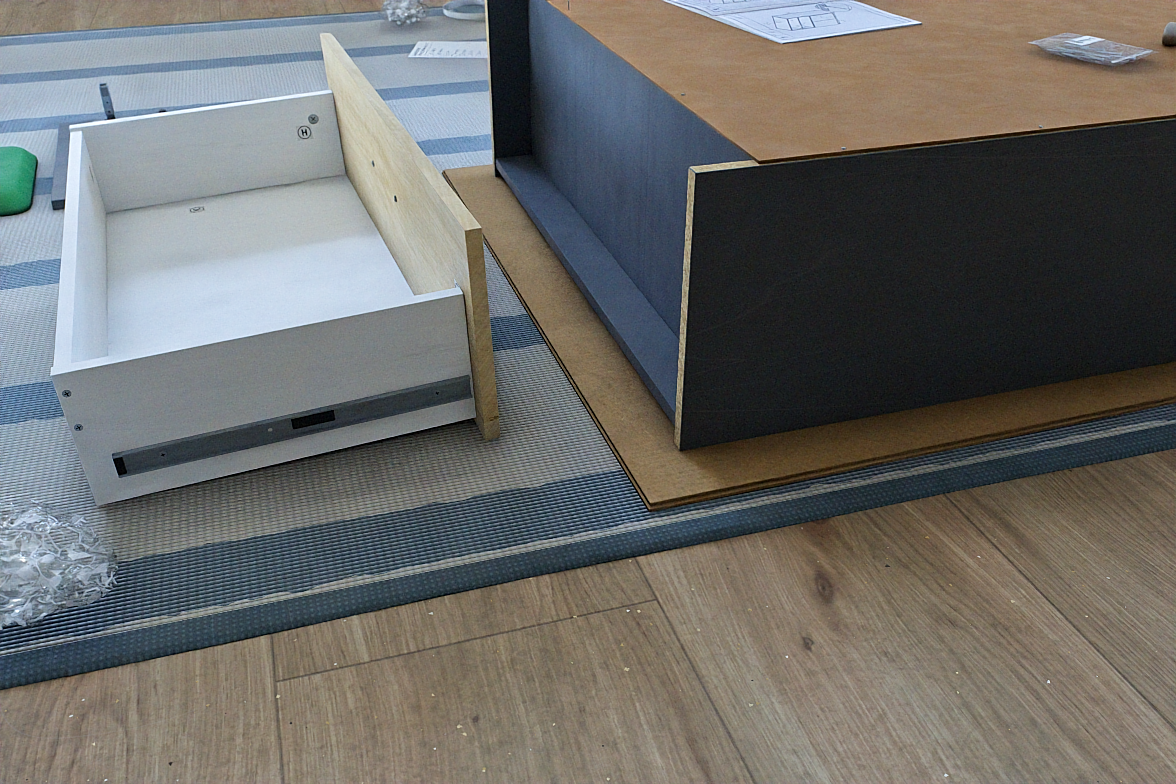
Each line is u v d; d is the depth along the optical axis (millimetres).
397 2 2523
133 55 2329
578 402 1117
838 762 732
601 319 1219
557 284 1336
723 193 893
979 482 999
